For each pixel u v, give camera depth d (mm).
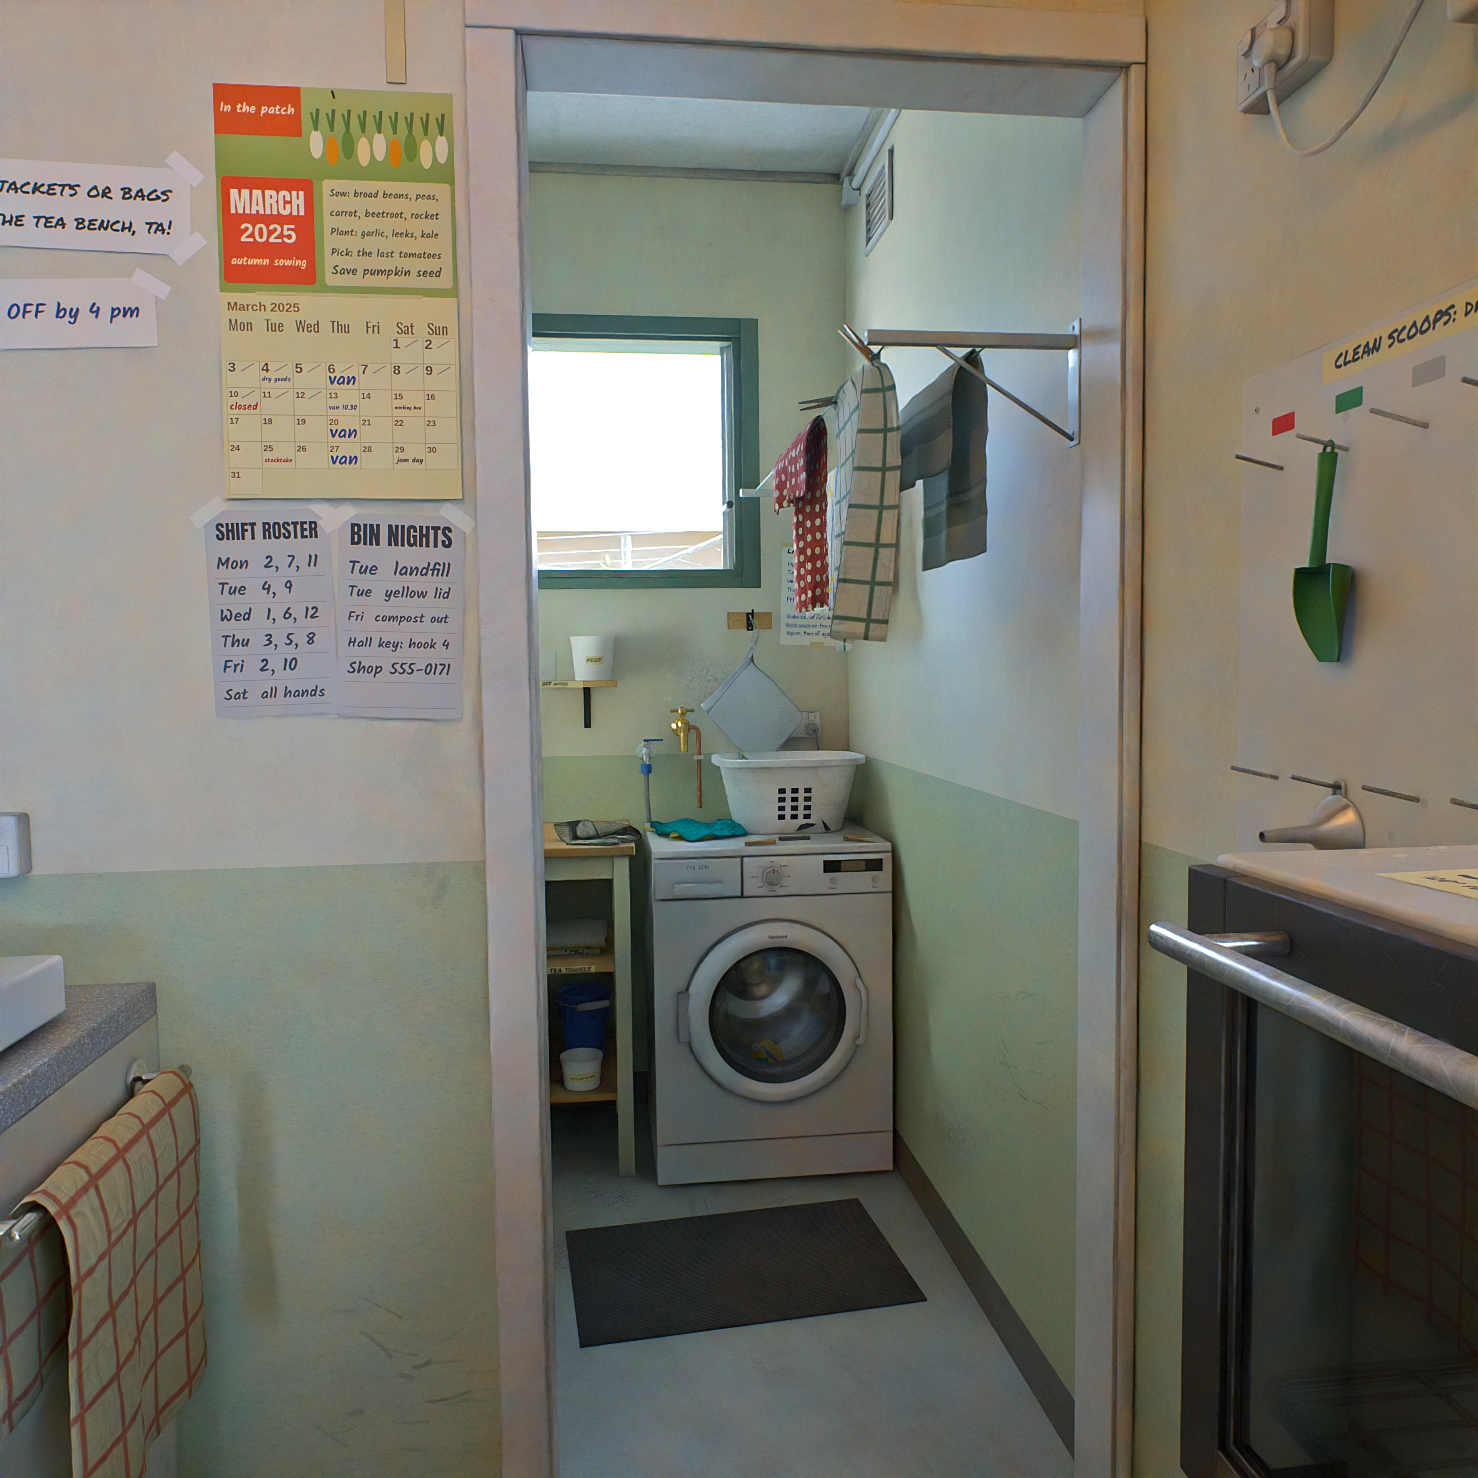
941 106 1578
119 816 1399
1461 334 942
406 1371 1483
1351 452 1083
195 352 1378
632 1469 1804
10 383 1354
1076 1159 1782
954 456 1961
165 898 1411
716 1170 2783
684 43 1424
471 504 1428
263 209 1373
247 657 1402
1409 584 1009
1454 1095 279
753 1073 2751
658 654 3262
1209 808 1375
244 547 1396
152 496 1382
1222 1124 464
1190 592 1408
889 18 1437
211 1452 1459
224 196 1366
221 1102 1434
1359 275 1086
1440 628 973
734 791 2946
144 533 1383
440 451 1408
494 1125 1461
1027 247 1908
